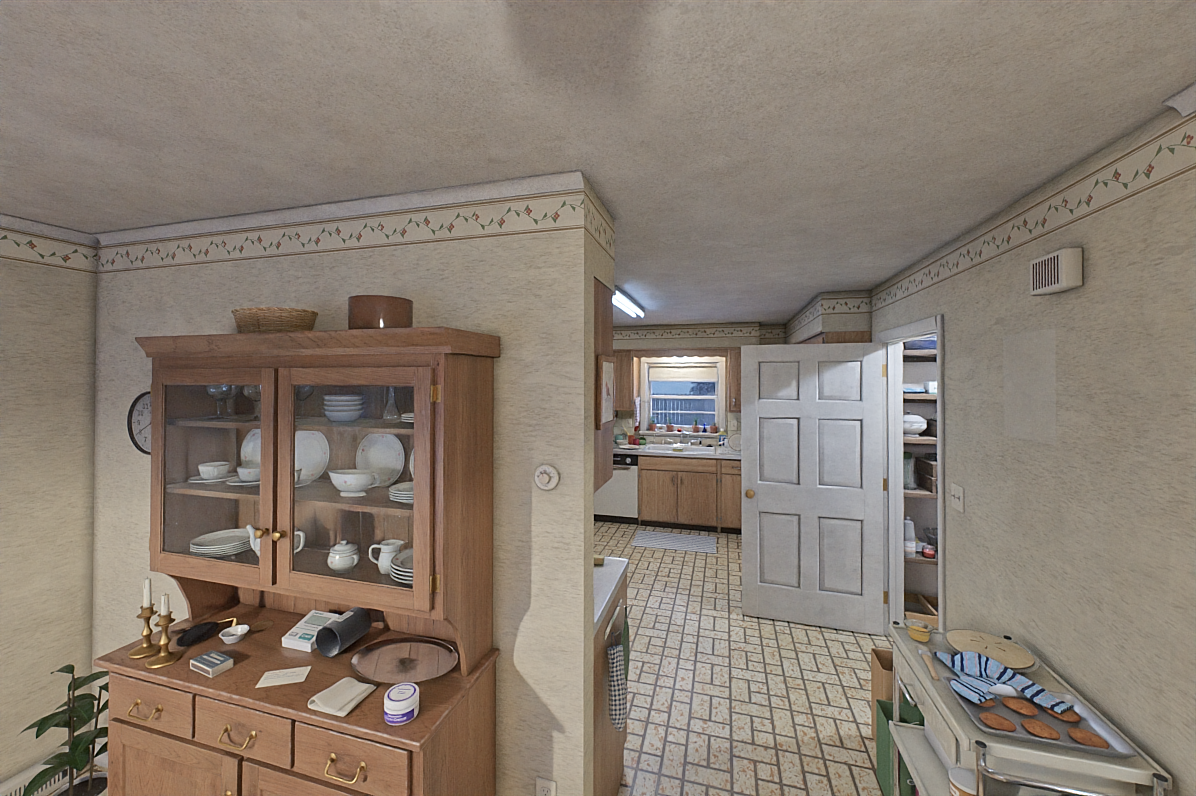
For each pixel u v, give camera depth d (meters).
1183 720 1.123
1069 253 1.441
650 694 2.646
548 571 1.556
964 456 2.148
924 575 3.578
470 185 1.606
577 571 1.528
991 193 1.681
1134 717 1.258
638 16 0.861
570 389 1.541
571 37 0.914
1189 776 1.109
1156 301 1.191
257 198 1.737
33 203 1.789
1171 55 0.963
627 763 2.172
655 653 3.040
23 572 1.981
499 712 1.601
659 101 1.125
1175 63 0.987
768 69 1.008
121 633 2.139
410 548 1.572
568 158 1.418
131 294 2.144
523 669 1.578
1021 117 1.192
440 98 1.114
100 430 2.195
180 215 1.920
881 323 3.281
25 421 1.988
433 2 0.829
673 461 5.483
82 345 2.165
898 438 3.251
